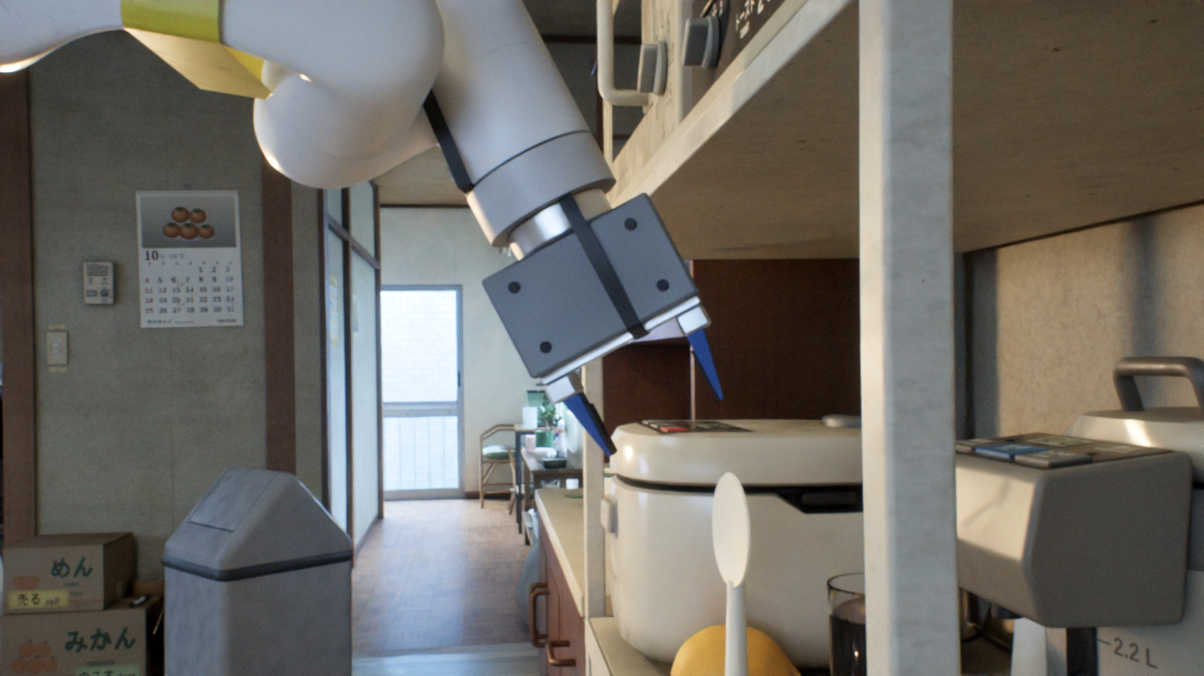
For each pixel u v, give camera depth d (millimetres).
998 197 790
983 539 489
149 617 3769
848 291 1346
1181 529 460
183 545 2833
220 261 4073
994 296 1201
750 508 928
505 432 8749
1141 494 458
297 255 4095
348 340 5900
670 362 2366
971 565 506
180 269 4056
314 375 4101
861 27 330
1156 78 456
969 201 807
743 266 1330
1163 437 489
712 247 1106
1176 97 491
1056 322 1076
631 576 976
